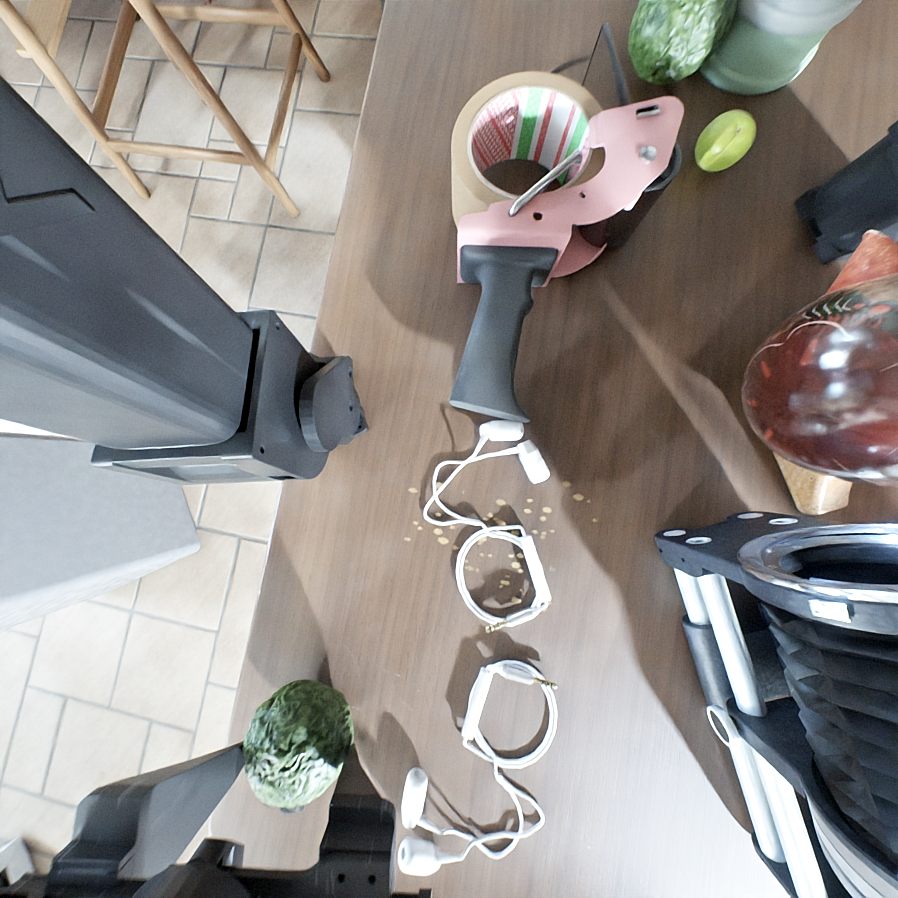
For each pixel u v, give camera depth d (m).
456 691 0.243
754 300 0.253
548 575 0.246
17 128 0.061
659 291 0.259
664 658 0.235
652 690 0.233
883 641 0.120
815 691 0.140
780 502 0.238
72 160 0.070
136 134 1.194
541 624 0.243
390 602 0.252
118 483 0.859
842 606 0.118
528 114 0.237
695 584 0.220
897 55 0.262
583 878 0.226
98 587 0.820
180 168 1.168
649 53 0.244
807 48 0.242
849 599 0.119
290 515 0.264
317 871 0.133
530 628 0.243
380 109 0.292
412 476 0.260
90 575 0.718
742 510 0.240
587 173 0.214
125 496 0.862
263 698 0.253
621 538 0.244
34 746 1.018
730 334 0.252
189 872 0.123
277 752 0.192
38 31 0.808
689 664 0.233
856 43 0.265
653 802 0.227
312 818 0.242
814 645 0.137
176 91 1.198
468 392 0.218
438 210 0.279
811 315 0.180
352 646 0.251
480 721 0.240
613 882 0.224
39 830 0.993
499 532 0.249
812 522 0.192
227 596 1.018
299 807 0.230
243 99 1.174
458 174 0.219
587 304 0.262
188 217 1.149
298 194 1.123
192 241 1.137
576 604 0.242
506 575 0.248
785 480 0.236
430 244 0.276
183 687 1.000
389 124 0.290
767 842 0.206
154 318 0.087
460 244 0.220
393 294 0.275
